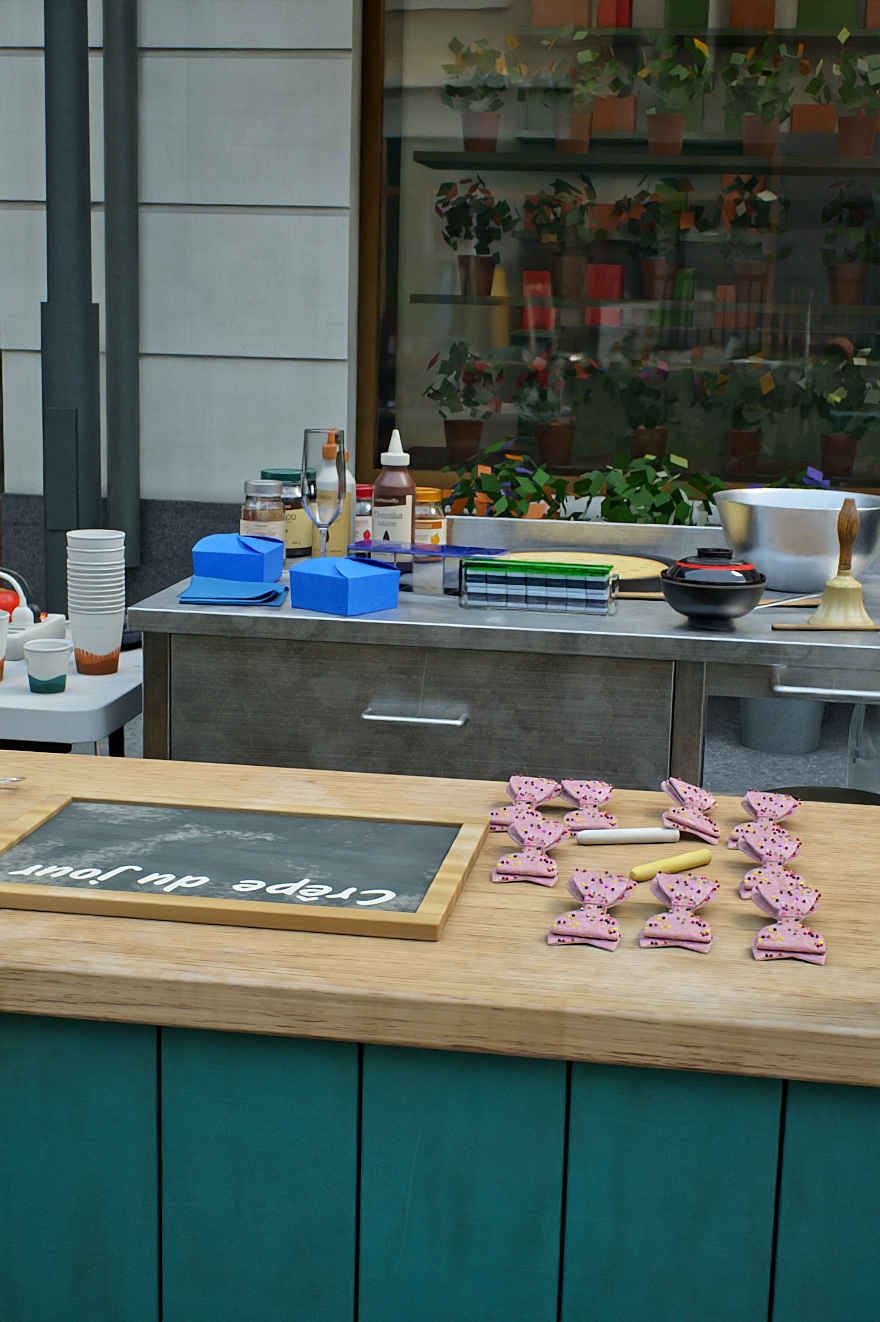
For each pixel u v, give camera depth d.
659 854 1.210
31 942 1.017
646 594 2.490
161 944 1.020
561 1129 0.974
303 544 2.809
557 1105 0.972
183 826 1.220
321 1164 0.999
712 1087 0.957
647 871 1.150
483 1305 1.000
